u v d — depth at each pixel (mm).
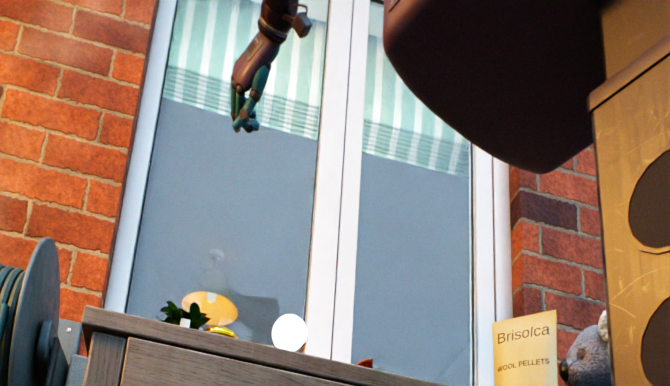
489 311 1641
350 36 1813
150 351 840
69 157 1492
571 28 651
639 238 485
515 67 696
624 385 469
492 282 1667
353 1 1860
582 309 1626
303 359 876
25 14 1580
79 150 1502
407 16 670
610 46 568
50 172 1473
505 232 1714
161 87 1657
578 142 769
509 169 1777
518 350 1021
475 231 1712
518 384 998
